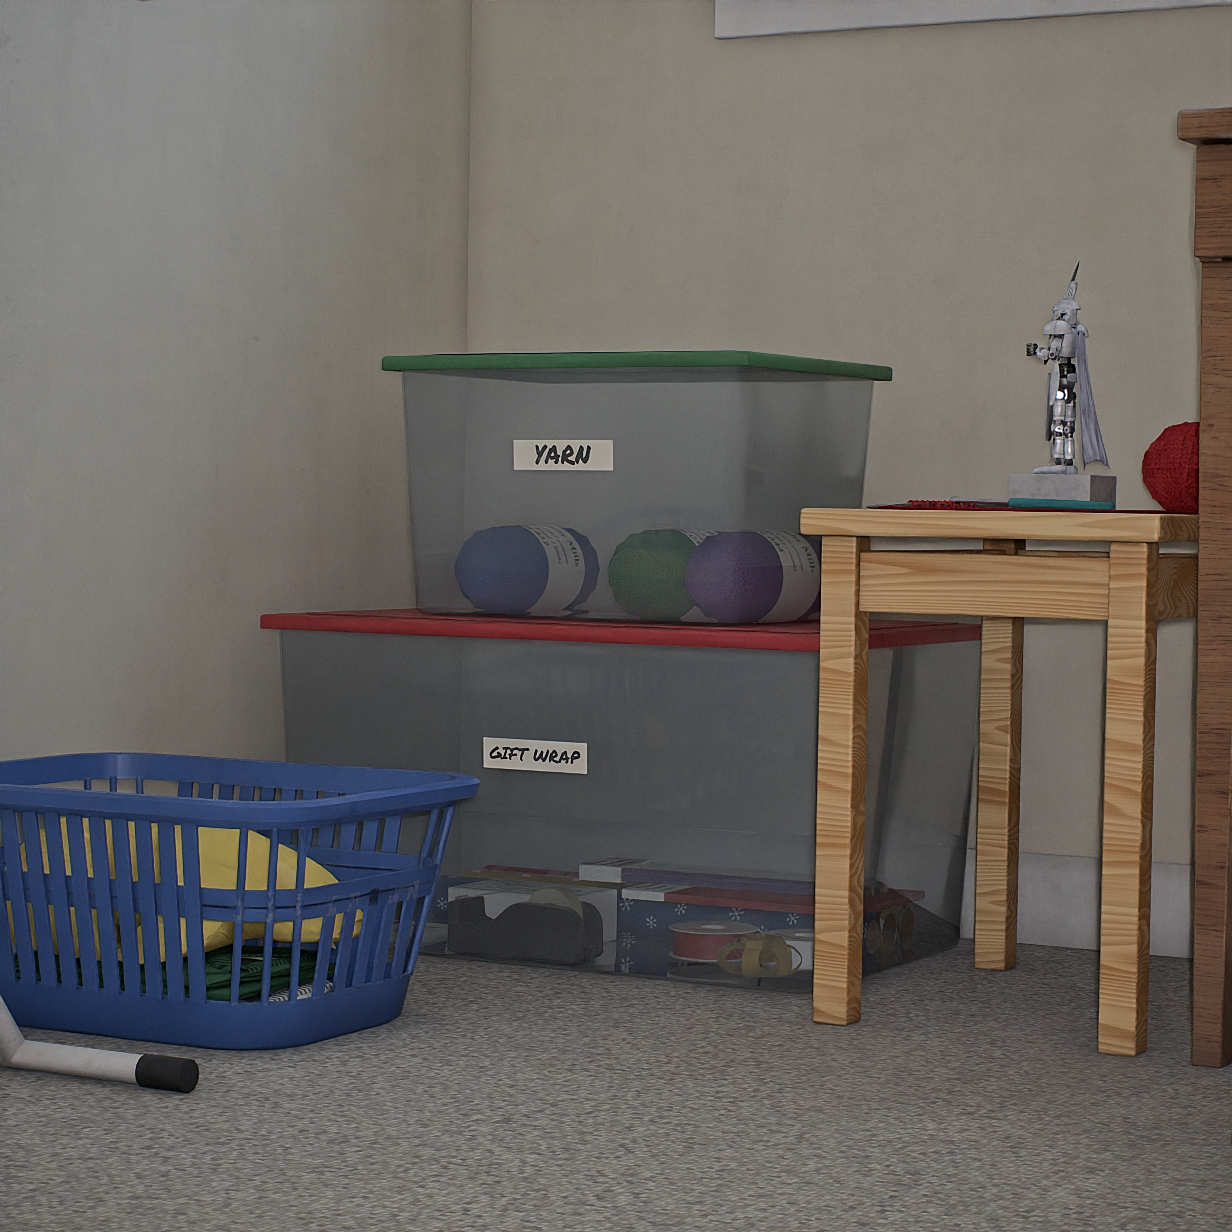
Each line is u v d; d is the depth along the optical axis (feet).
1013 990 8.861
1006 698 9.194
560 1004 8.470
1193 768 9.579
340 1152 6.487
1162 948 9.618
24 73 8.655
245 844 7.503
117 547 9.104
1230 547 7.613
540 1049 7.761
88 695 9.005
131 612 9.175
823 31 10.107
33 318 8.726
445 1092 7.170
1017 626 9.217
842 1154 6.555
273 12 9.721
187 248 9.361
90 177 8.933
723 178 10.326
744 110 10.282
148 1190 6.098
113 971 7.749
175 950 7.641
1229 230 7.520
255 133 9.657
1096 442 8.826
